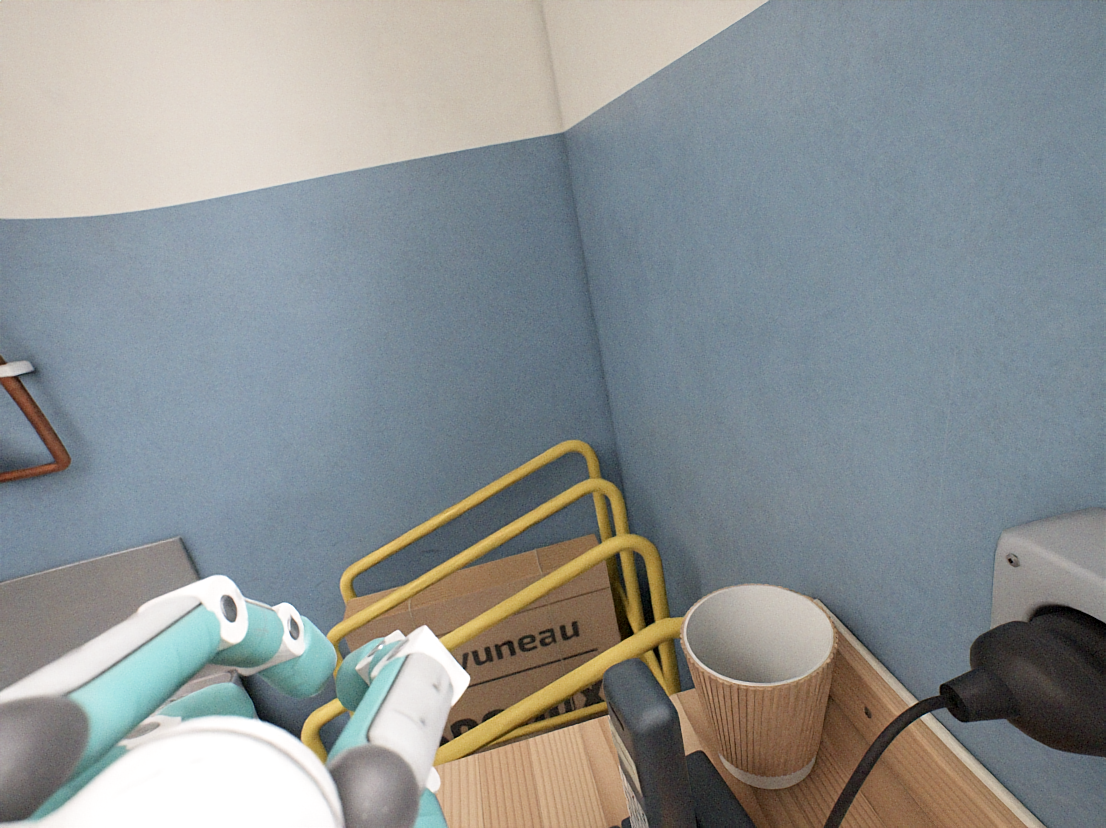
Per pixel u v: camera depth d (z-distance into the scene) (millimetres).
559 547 1126
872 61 303
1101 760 286
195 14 871
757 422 540
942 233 286
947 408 310
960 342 291
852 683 440
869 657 433
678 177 584
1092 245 224
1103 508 243
